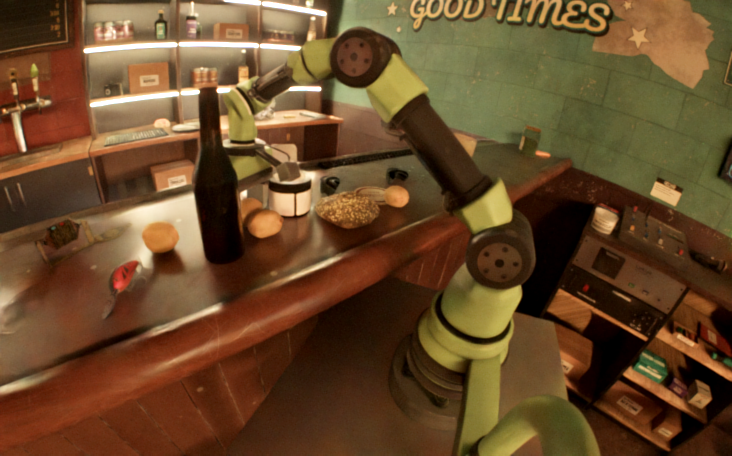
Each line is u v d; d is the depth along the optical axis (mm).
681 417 908
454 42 1722
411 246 455
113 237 395
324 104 2880
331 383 434
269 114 2228
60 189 1258
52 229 301
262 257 409
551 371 470
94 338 237
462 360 334
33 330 217
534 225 1701
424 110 282
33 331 216
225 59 2135
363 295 630
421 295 647
